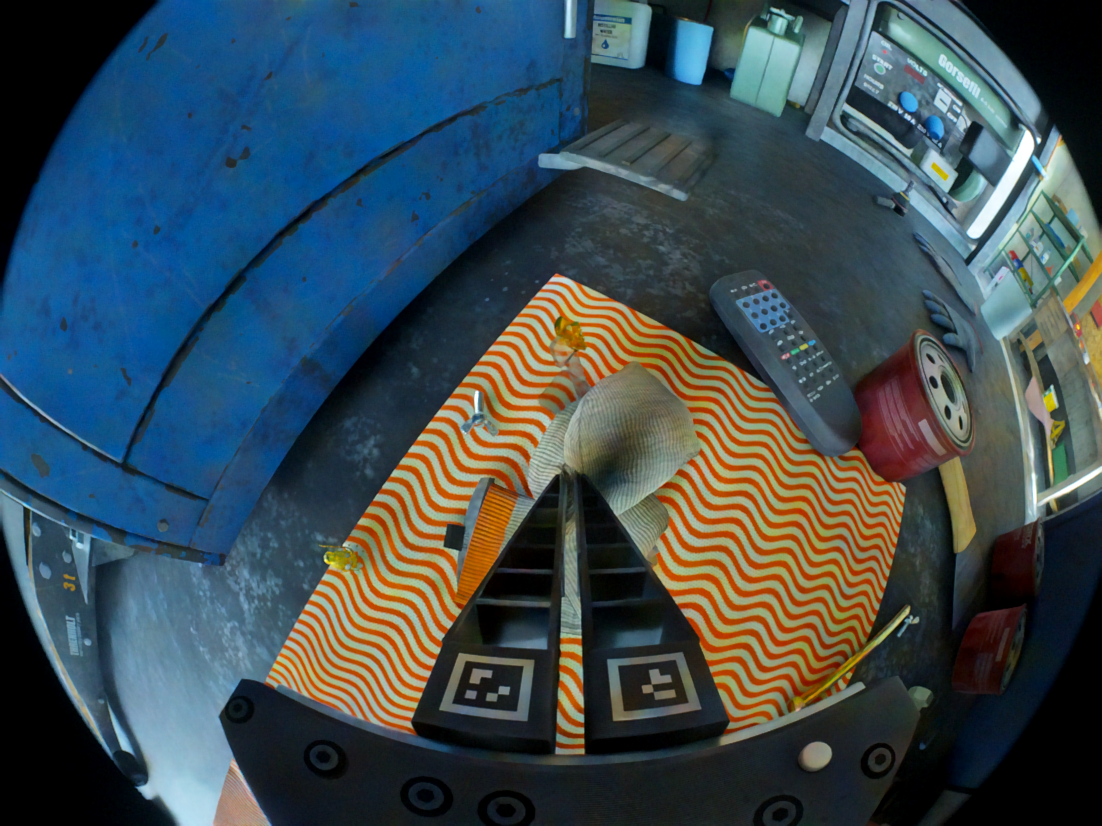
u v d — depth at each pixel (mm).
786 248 299
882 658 133
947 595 141
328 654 145
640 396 185
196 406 102
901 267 323
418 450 204
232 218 81
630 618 74
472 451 204
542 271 267
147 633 103
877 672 128
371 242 163
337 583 166
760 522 187
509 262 271
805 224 327
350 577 169
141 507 74
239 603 150
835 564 171
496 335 241
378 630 157
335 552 157
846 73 331
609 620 74
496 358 231
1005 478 180
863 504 187
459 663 53
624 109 453
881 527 178
